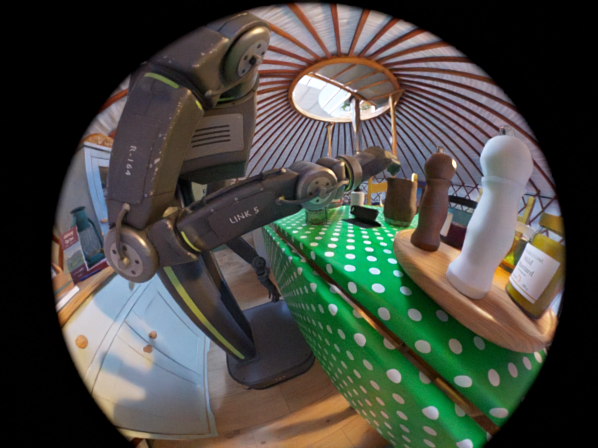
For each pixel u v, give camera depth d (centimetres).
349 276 17.5
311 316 27.0
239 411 34.6
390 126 174.8
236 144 15.6
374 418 11.8
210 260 33.5
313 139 276.4
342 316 15.4
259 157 288.0
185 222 11.2
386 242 27.7
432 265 11.9
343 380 20.5
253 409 37.0
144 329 22.9
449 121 70.2
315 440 25.1
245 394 43.5
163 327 34.0
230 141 14.7
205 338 65.5
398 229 37.4
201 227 12.7
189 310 23.4
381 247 25.4
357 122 164.1
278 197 15.2
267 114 151.3
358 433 25.8
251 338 50.0
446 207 11.7
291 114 174.6
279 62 44.9
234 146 15.7
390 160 16.2
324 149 323.3
